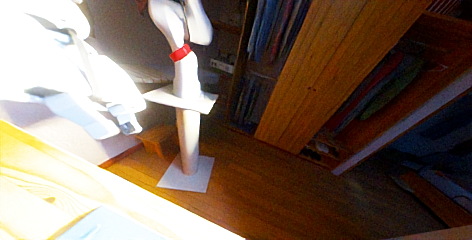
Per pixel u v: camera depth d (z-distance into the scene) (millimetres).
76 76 109
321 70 1152
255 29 1195
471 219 1363
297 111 1442
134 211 173
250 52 1329
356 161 1572
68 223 146
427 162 1945
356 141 1572
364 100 1297
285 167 1608
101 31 663
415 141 2427
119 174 957
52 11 112
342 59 1063
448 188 1626
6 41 73
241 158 1511
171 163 1158
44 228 138
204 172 1179
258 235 881
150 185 954
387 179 2128
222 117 2069
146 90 1037
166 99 560
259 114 2238
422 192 1783
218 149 1528
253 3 1161
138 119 1071
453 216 1474
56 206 155
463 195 1482
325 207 1255
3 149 190
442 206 1575
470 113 1890
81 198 169
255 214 998
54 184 173
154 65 927
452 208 1501
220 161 1371
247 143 1822
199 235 172
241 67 1600
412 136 2394
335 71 1124
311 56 1116
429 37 1057
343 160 1651
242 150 1649
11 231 130
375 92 1206
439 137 2170
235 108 1867
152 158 1157
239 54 1344
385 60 1027
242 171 1340
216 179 1165
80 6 514
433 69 1093
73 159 207
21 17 89
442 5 847
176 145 1383
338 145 1662
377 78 1146
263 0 1062
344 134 1824
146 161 1114
